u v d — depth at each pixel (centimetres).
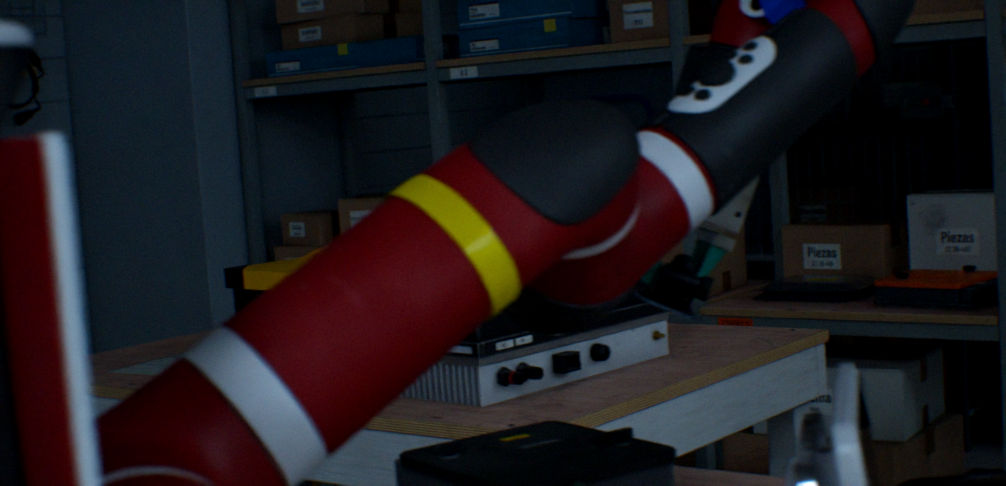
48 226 55.6
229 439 86.9
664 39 339.0
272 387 88.2
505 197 96.0
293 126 451.5
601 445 144.2
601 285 109.7
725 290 363.4
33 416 60.3
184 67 422.7
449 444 143.8
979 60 476.0
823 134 547.3
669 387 190.8
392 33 420.5
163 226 436.8
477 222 94.7
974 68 507.9
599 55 351.3
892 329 312.3
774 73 120.9
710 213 120.5
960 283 307.6
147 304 445.9
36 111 440.5
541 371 189.3
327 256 93.7
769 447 226.3
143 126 437.5
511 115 101.5
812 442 100.2
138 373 229.0
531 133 99.0
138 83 436.8
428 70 384.9
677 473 154.3
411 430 181.5
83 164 458.6
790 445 224.0
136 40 435.2
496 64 371.1
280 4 429.0
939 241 335.3
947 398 470.6
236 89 432.2
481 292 94.4
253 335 89.8
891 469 319.7
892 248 347.8
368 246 93.4
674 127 118.2
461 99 603.1
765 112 119.8
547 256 97.1
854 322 317.7
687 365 203.8
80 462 56.5
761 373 209.8
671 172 116.5
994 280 314.8
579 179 98.0
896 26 128.1
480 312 95.1
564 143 98.7
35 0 449.5
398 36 422.2
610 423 181.5
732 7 138.7
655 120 119.9
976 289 308.4
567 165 97.9
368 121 562.1
